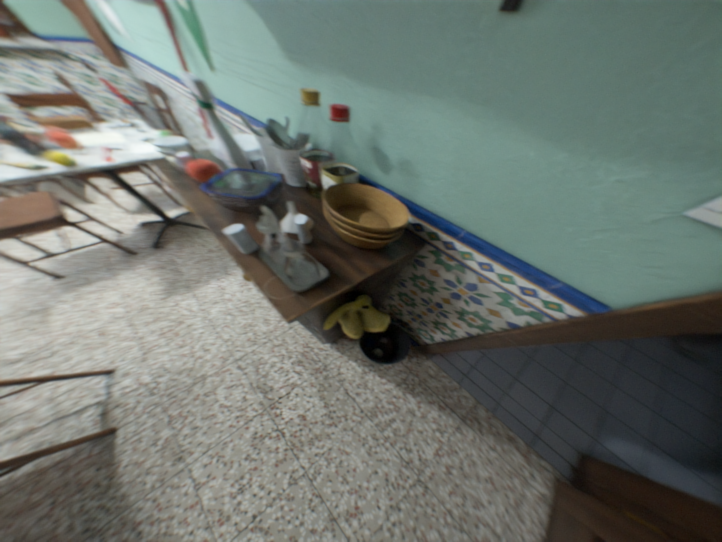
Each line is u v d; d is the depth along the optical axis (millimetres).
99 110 2123
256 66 555
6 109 1826
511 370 1107
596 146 224
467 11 227
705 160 184
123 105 2188
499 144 284
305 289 371
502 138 277
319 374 1020
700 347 1199
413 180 427
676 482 863
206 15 568
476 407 982
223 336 1102
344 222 397
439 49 265
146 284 1268
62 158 820
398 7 267
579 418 987
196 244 1514
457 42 249
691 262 229
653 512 634
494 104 261
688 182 198
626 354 1221
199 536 680
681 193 204
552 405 1014
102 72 1960
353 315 494
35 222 991
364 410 939
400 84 325
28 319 1079
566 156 245
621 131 206
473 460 857
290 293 379
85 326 1079
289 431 871
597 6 174
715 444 962
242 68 608
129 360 994
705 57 157
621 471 764
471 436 909
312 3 342
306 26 376
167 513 705
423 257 573
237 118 877
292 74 479
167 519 697
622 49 179
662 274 252
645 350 1247
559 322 383
